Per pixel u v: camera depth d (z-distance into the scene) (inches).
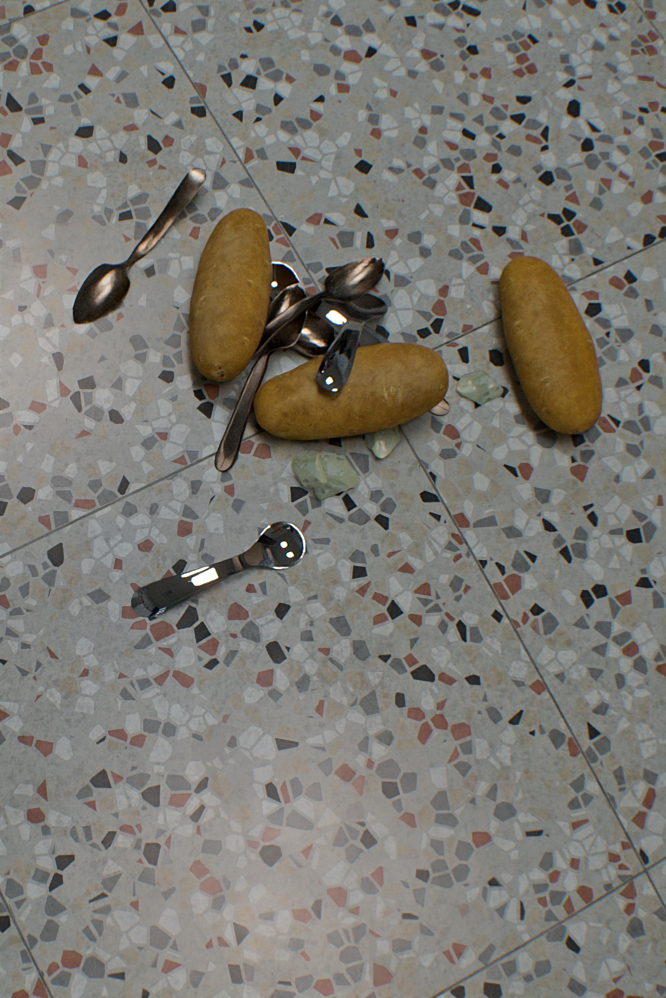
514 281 34.71
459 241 36.82
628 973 31.61
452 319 36.16
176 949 31.55
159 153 37.27
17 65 37.95
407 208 37.05
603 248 36.94
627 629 33.97
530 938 31.81
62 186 36.90
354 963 31.56
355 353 33.39
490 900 32.04
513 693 33.44
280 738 32.99
